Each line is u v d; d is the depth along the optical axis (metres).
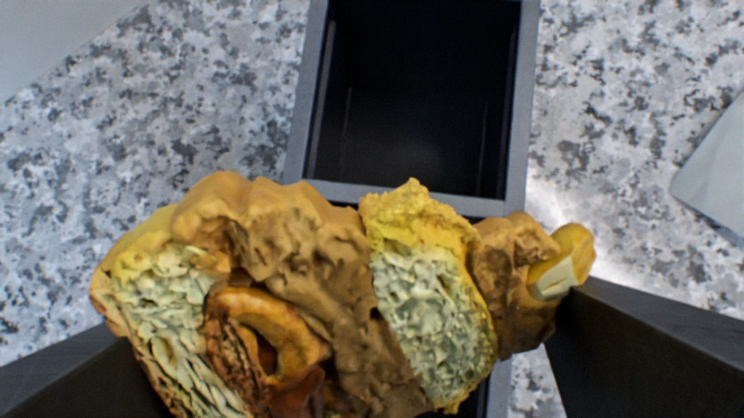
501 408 0.228
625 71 0.396
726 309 0.364
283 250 0.086
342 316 0.096
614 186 0.382
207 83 0.415
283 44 0.417
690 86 0.391
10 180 0.412
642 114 0.390
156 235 0.082
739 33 0.396
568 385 0.108
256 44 0.418
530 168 0.388
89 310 0.391
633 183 0.382
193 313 0.091
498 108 0.299
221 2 0.426
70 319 0.390
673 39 0.398
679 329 0.072
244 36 0.420
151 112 0.414
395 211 0.090
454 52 0.319
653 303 0.086
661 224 0.376
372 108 0.391
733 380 0.058
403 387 0.110
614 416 0.088
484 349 0.109
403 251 0.093
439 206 0.098
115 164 0.409
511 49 0.283
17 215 0.406
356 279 0.091
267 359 0.101
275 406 0.107
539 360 0.366
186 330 0.091
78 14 0.400
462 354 0.108
